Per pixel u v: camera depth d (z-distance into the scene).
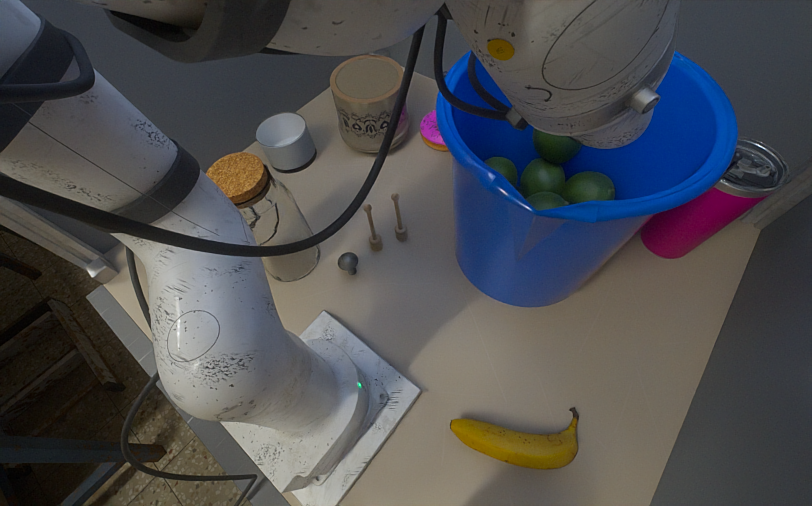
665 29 0.130
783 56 0.425
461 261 0.530
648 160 0.419
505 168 0.498
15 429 1.319
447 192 0.636
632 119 0.180
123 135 0.203
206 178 0.260
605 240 0.344
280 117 0.683
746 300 0.466
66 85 0.124
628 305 0.508
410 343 0.502
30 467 1.250
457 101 0.210
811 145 0.466
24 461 0.829
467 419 0.424
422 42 0.750
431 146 0.678
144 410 1.321
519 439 0.402
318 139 0.731
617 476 0.407
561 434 0.410
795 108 0.451
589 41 0.115
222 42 0.067
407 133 0.689
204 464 1.216
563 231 0.328
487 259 0.440
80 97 0.180
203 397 0.207
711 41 0.456
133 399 1.345
